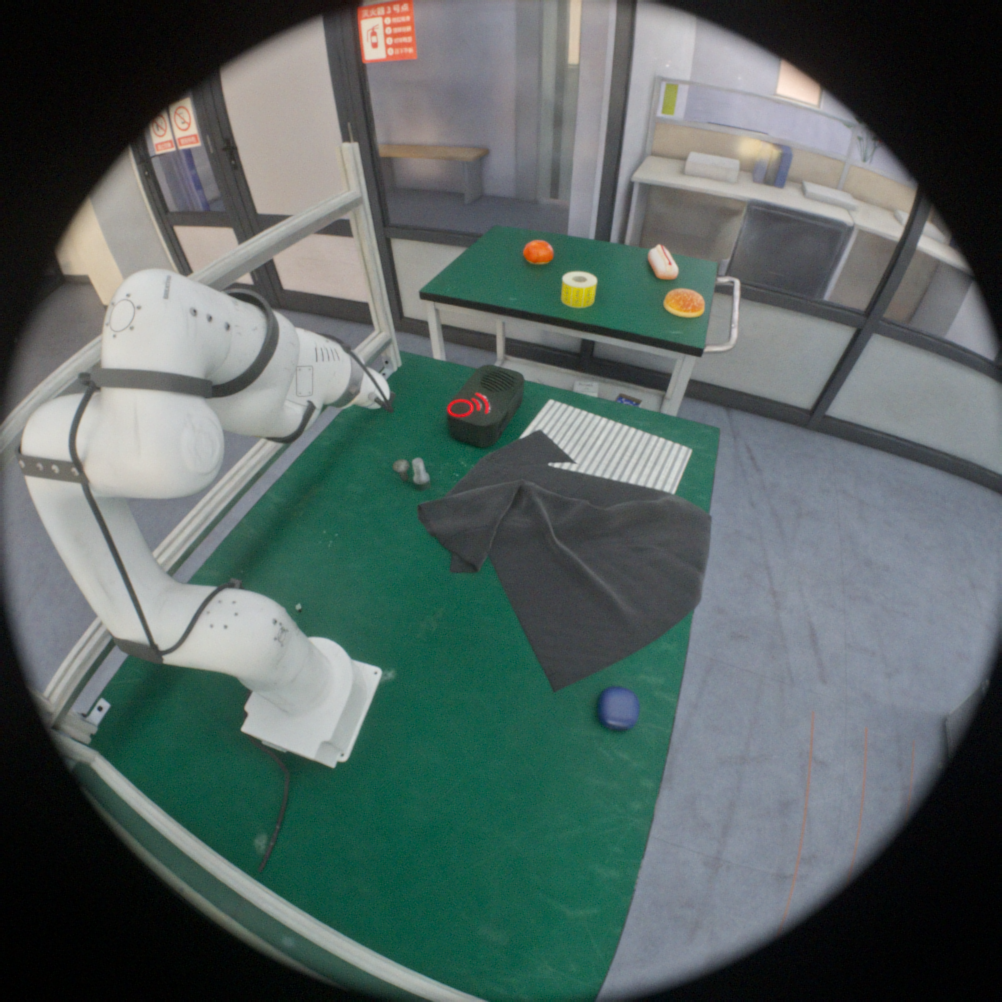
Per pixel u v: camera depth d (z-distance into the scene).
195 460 0.294
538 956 0.421
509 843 0.498
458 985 0.399
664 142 2.592
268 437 0.489
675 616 0.676
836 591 1.561
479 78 3.516
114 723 0.567
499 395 0.909
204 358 0.304
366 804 0.523
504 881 0.472
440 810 0.520
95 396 0.285
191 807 0.508
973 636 1.406
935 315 2.353
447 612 0.687
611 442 0.916
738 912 0.976
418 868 0.480
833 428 2.051
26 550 1.685
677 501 0.798
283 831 0.499
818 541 1.701
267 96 1.846
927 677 1.334
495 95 3.587
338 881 0.467
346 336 2.652
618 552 0.748
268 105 1.883
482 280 1.378
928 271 2.427
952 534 1.704
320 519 0.801
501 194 4.256
